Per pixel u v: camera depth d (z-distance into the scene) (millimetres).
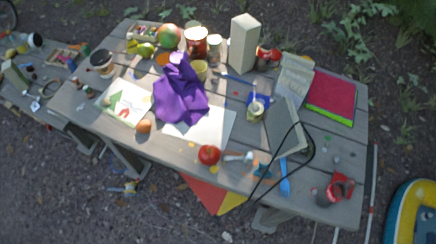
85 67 903
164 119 756
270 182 657
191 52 871
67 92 834
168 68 816
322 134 737
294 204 621
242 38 727
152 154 702
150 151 707
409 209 1089
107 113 780
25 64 1304
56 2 2416
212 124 755
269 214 1061
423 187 1150
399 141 1502
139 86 842
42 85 1214
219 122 759
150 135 736
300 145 619
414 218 1064
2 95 1182
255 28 704
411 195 1136
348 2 1602
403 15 1442
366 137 730
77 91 835
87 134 1564
